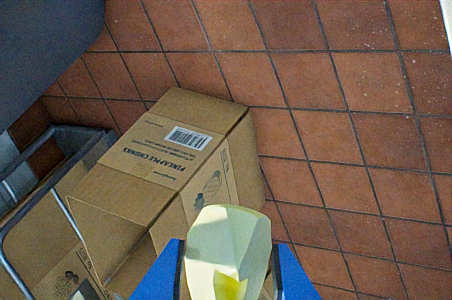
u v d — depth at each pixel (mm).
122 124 2229
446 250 1830
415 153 1681
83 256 2443
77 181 2390
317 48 1637
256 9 1659
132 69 2034
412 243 1880
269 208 2107
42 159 2411
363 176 1819
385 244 1938
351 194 1884
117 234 1957
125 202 1689
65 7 1793
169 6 1800
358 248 2008
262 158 1981
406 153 1695
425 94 1560
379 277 2041
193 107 1906
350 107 1697
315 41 1627
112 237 1942
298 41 1653
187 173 1730
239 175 1919
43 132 2409
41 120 2397
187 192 1721
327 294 2227
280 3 1611
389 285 2040
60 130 2351
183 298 1838
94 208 1845
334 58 1629
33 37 1721
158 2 1811
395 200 1813
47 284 2351
